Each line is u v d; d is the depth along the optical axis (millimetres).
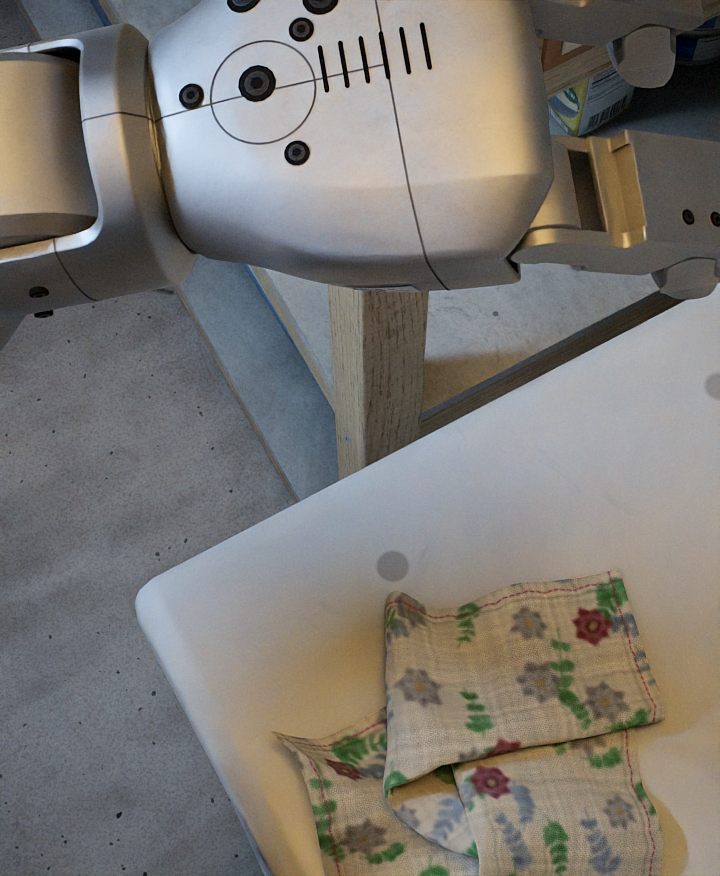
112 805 1666
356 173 433
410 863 805
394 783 785
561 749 808
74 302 468
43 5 1761
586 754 810
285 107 438
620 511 852
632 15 468
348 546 849
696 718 825
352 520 853
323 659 835
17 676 1700
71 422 1769
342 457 1273
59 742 1682
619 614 834
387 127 433
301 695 830
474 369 1182
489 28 433
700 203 458
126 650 1705
